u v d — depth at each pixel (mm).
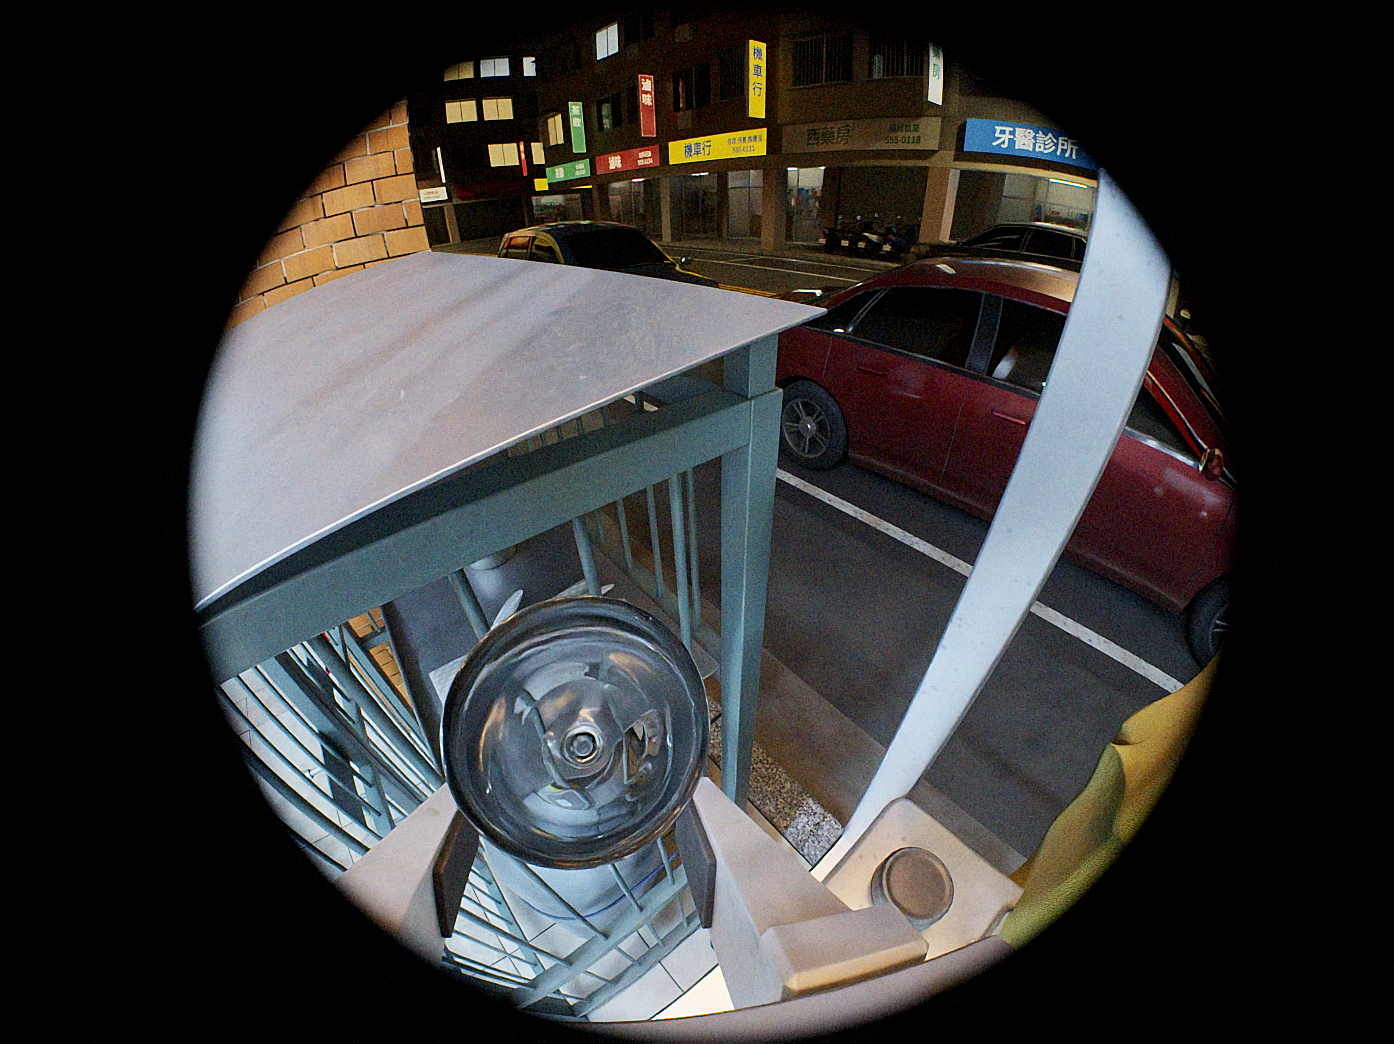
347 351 295
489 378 210
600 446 232
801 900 70
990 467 2284
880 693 1786
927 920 177
